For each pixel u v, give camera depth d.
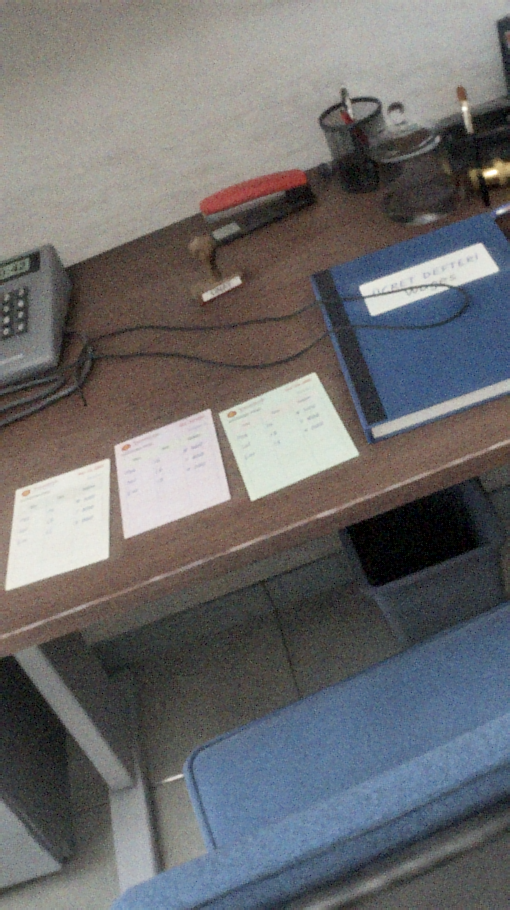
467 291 1.129
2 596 1.047
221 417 1.141
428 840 0.569
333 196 1.430
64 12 1.354
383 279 1.199
